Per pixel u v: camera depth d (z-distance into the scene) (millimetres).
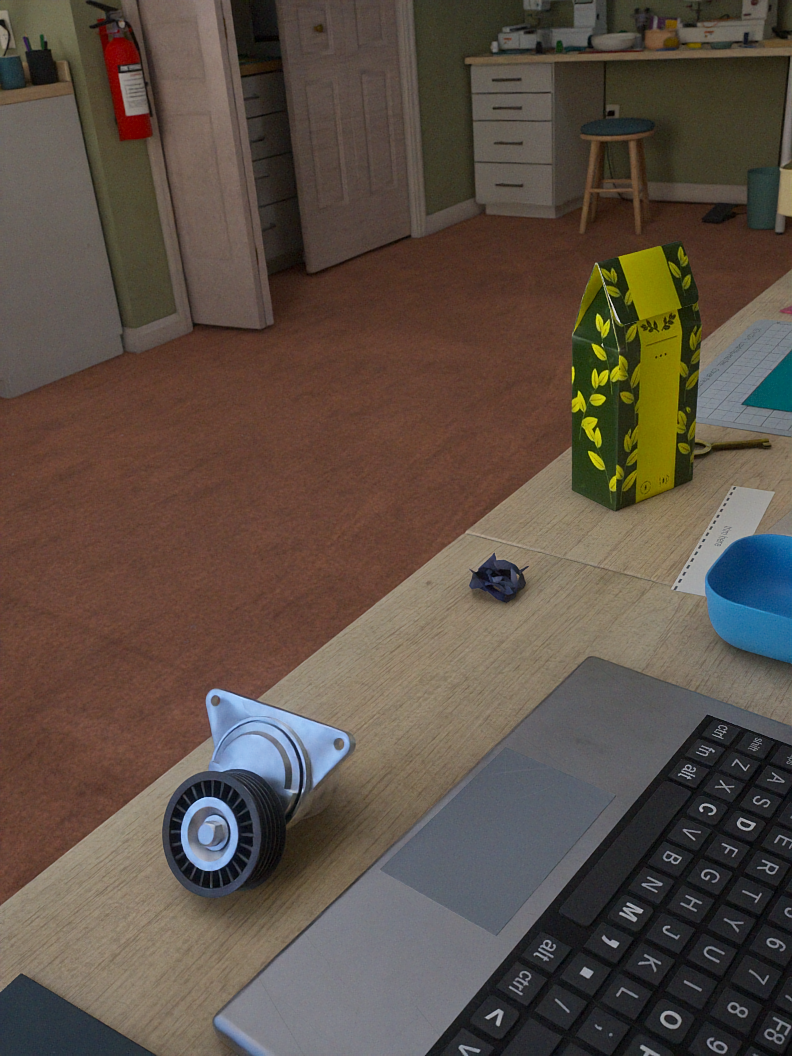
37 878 546
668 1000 436
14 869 1572
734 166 5121
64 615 2209
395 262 4664
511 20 5313
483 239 4922
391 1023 437
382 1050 426
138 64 3378
